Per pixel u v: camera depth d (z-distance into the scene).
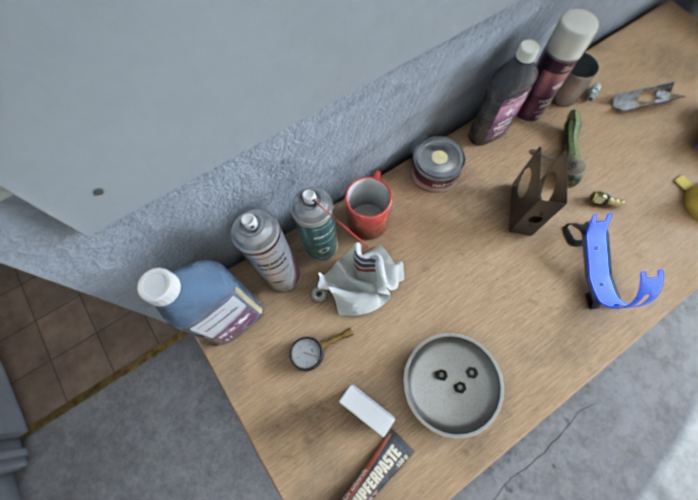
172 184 0.409
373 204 0.693
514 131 0.759
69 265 0.445
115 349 1.501
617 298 0.616
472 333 0.620
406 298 0.641
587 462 1.354
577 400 1.426
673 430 1.388
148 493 1.328
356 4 0.362
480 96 0.737
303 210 0.514
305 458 0.558
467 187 0.715
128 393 1.443
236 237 0.462
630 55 0.827
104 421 1.410
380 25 0.402
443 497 0.539
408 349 0.611
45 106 0.273
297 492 0.543
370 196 0.669
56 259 0.425
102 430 1.399
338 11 0.357
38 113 0.274
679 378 1.451
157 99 0.320
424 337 0.618
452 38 0.529
